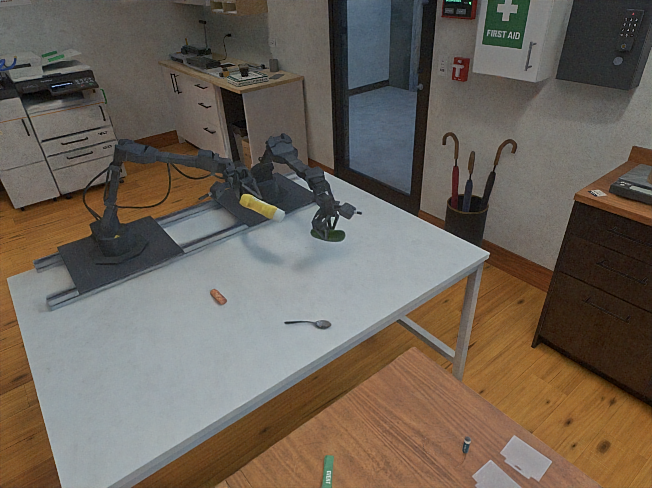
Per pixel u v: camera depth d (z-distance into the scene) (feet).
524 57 6.950
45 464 6.228
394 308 4.711
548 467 3.401
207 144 14.765
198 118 14.539
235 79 11.733
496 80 7.969
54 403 3.895
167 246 5.670
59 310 4.950
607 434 6.196
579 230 6.148
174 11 15.048
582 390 6.818
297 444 3.661
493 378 7.086
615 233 5.629
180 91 14.909
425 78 9.165
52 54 12.907
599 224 5.899
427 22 8.654
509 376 7.104
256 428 6.542
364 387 4.106
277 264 5.485
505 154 8.379
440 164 9.723
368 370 7.343
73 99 12.323
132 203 12.881
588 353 6.759
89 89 12.372
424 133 9.736
